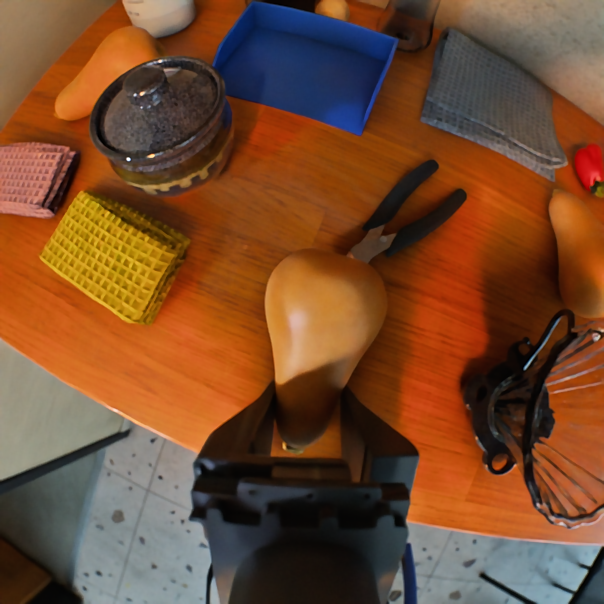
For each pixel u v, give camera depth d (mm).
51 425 560
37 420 509
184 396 191
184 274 204
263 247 211
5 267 195
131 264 177
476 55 244
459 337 209
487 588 957
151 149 146
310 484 96
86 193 187
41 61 266
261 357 198
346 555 89
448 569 972
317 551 88
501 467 194
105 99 151
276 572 80
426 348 206
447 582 960
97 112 148
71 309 194
